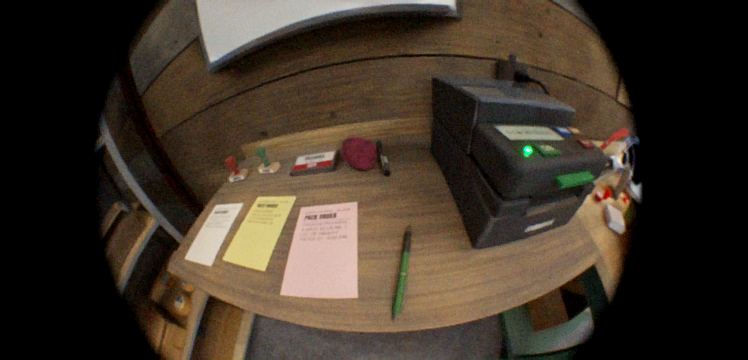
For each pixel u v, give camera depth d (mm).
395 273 204
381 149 419
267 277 211
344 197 328
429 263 207
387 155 422
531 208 147
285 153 515
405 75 399
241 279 206
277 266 226
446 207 275
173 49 277
